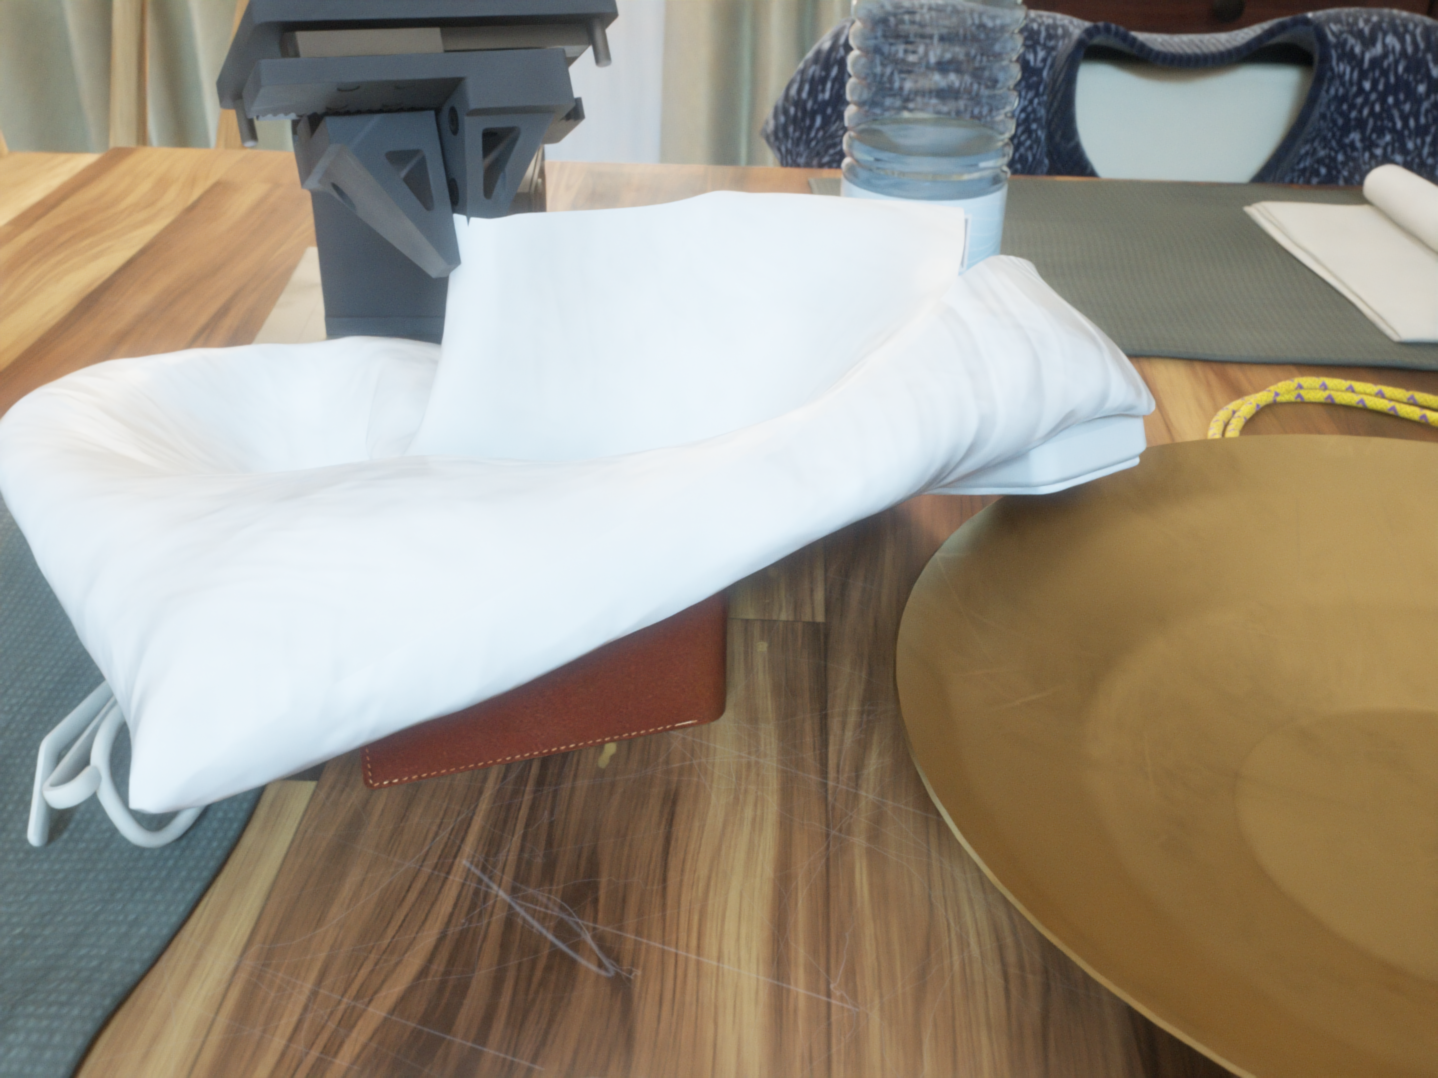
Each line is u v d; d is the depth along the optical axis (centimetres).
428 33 43.0
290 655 35.2
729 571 39.7
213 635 34.8
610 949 40.0
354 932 40.4
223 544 37.0
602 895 41.8
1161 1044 37.6
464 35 44.0
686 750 47.3
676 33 199.9
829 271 49.0
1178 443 54.8
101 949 39.3
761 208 50.1
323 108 43.4
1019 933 40.8
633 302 48.9
